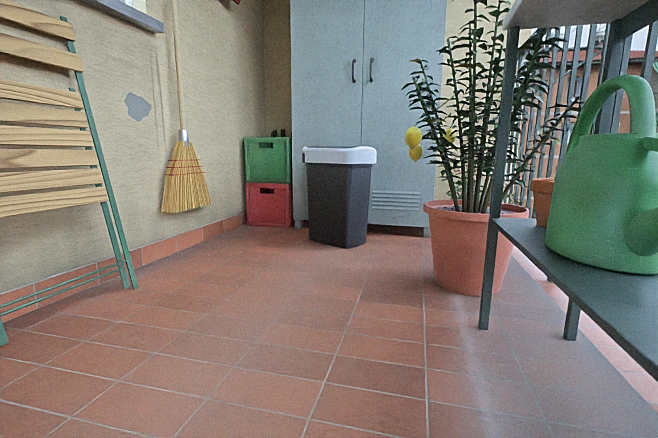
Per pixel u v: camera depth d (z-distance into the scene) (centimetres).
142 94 133.2
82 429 56.6
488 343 83.6
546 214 72.4
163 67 143.2
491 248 85.7
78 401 62.9
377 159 185.9
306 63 185.6
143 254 136.9
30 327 88.9
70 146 97.0
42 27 94.4
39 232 99.4
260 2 223.2
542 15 70.0
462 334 87.6
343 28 177.8
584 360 76.9
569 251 50.7
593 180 47.0
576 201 49.6
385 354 78.6
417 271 134.2
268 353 78.5
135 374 70.6
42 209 87.0
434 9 166.2
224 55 186.4
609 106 74.4
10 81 83.7
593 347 82.2
